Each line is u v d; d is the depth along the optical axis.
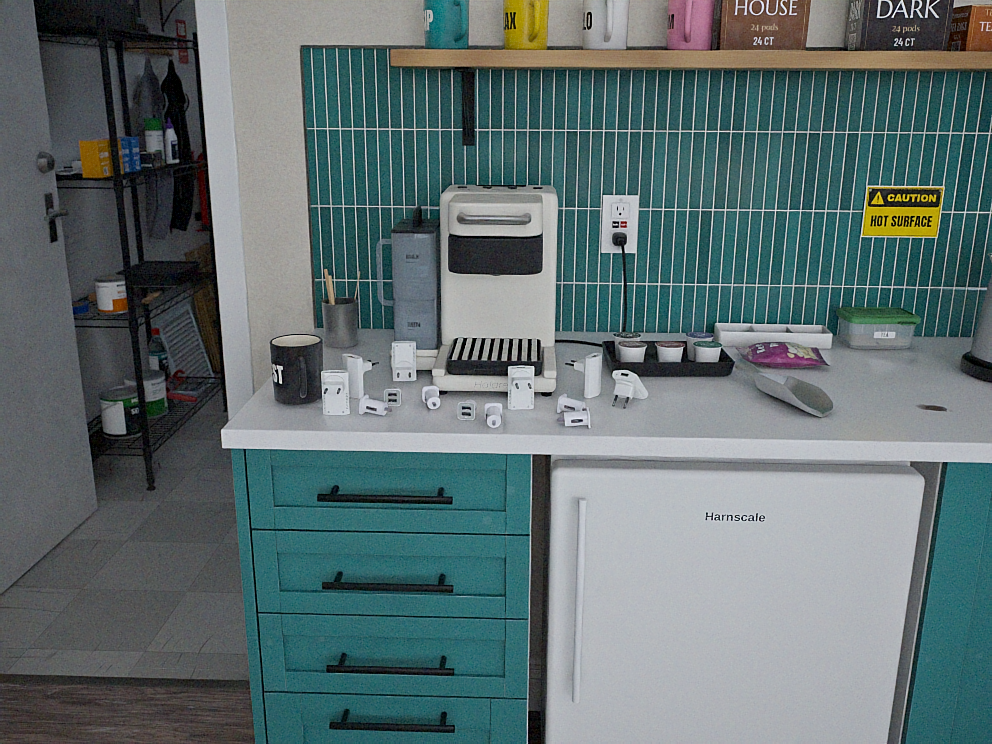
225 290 1.940
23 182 2.744
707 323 1.936
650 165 1.850
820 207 1.861
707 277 1.910
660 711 1.514
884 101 1.800
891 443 1.341
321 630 1.509
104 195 3.746
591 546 1.436
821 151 1.830
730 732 1.521
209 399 3.989
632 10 1.770
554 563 1.448
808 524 1.412
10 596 2.690
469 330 1.653
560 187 1.869
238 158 1.876
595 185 1.865
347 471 1.437
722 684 1.496
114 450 3.781
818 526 1.412
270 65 1.823
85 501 3.150
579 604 1.415
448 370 1.522
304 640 1.525
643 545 1.432
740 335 1.827
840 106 1.805
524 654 1.508
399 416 1.433
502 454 1.411
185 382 4.215
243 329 1.962
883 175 1.839
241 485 1.442
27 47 2.747
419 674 1.475
